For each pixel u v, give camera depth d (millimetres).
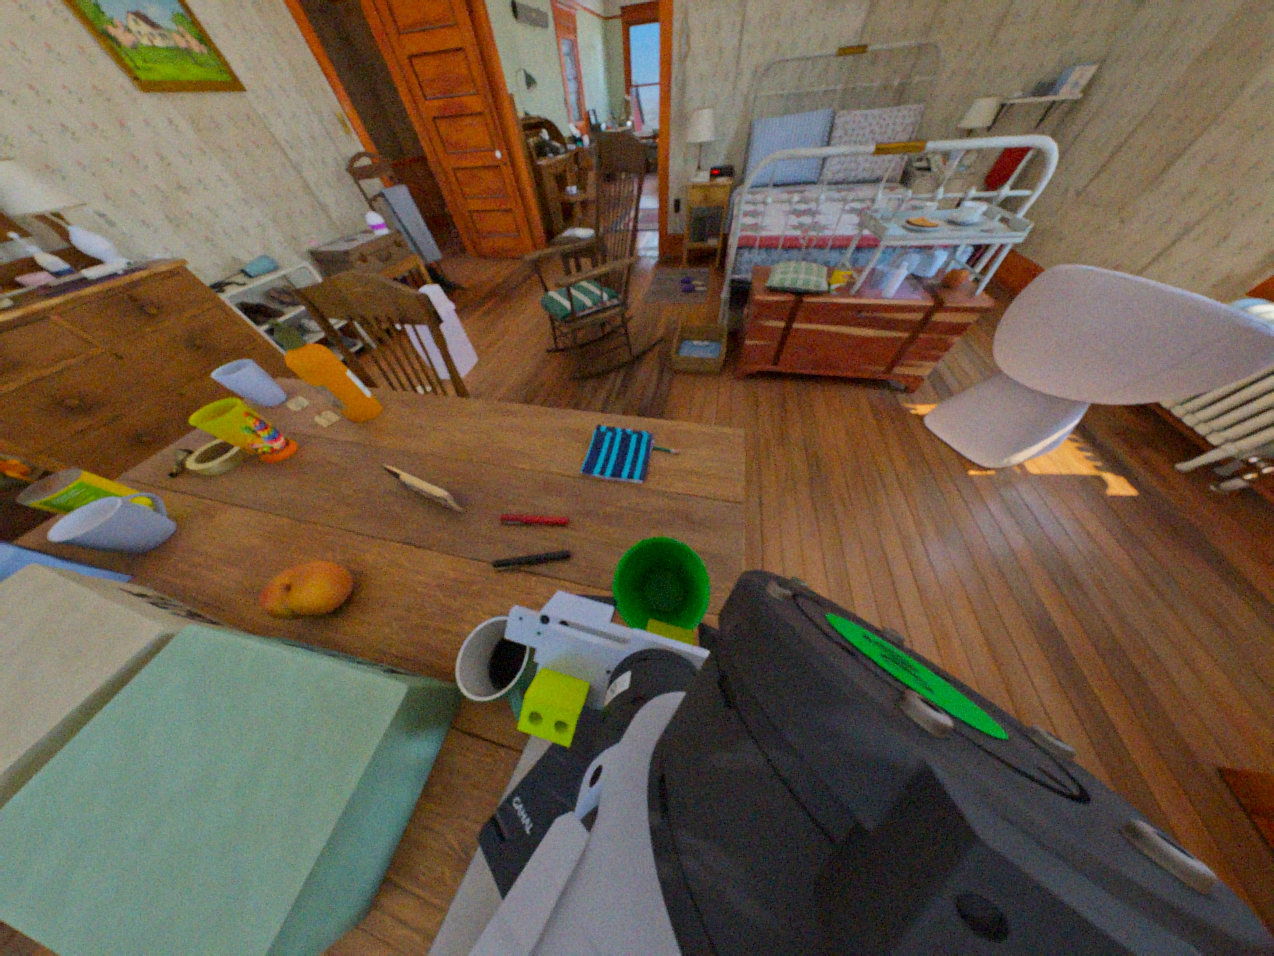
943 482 1372
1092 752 814
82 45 1414
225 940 198
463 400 749
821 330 1602
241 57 1861
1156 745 814
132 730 273
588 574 453
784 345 1710
